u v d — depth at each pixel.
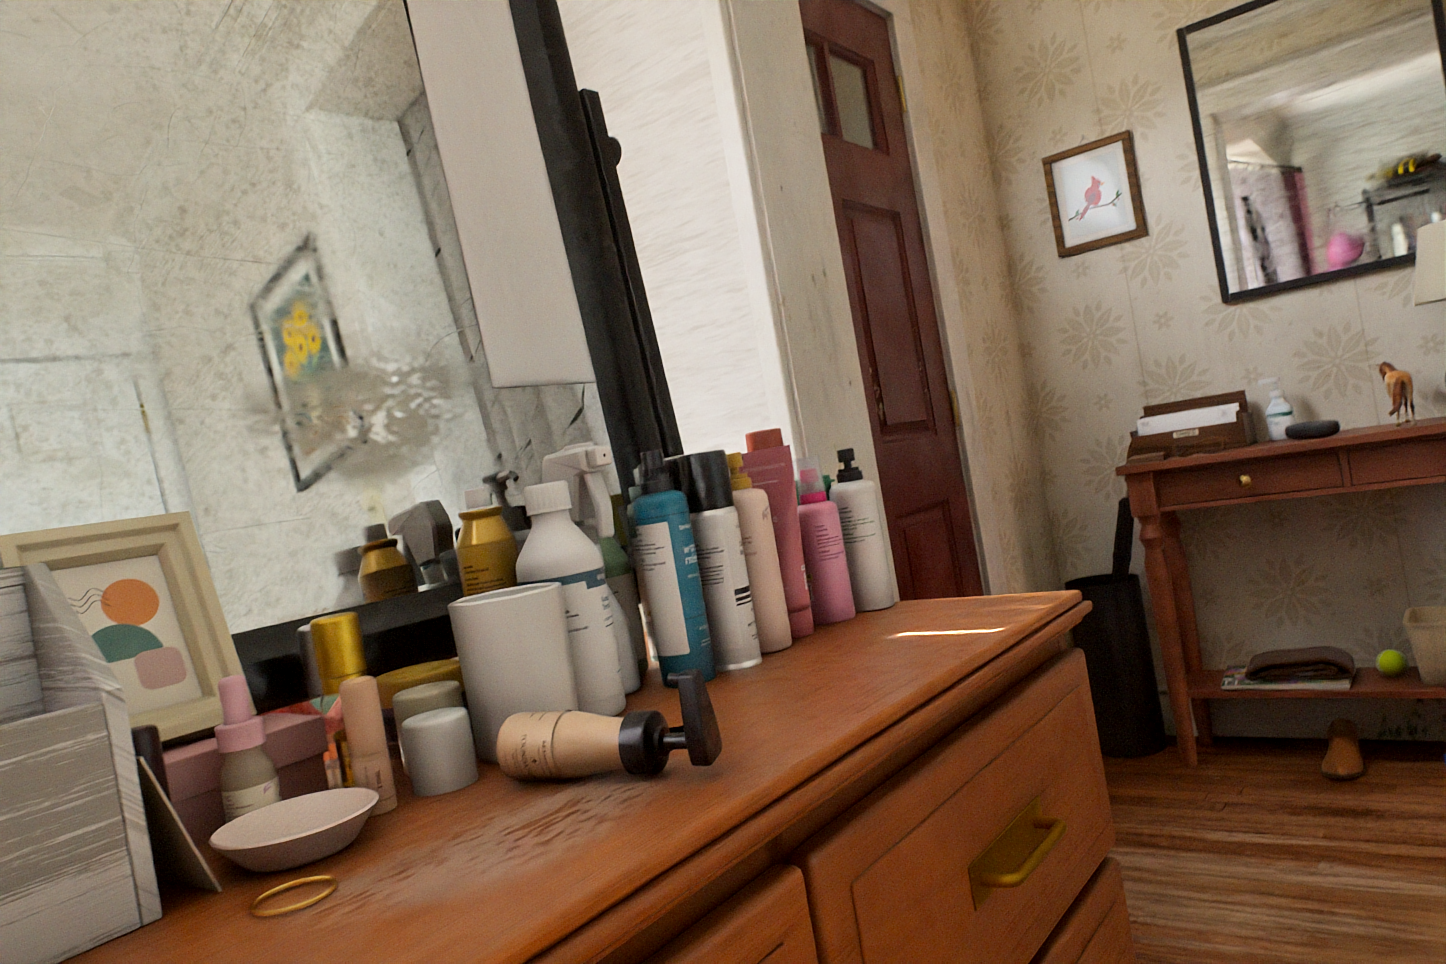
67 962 0.410
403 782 0.609
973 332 2.758
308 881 0.454
